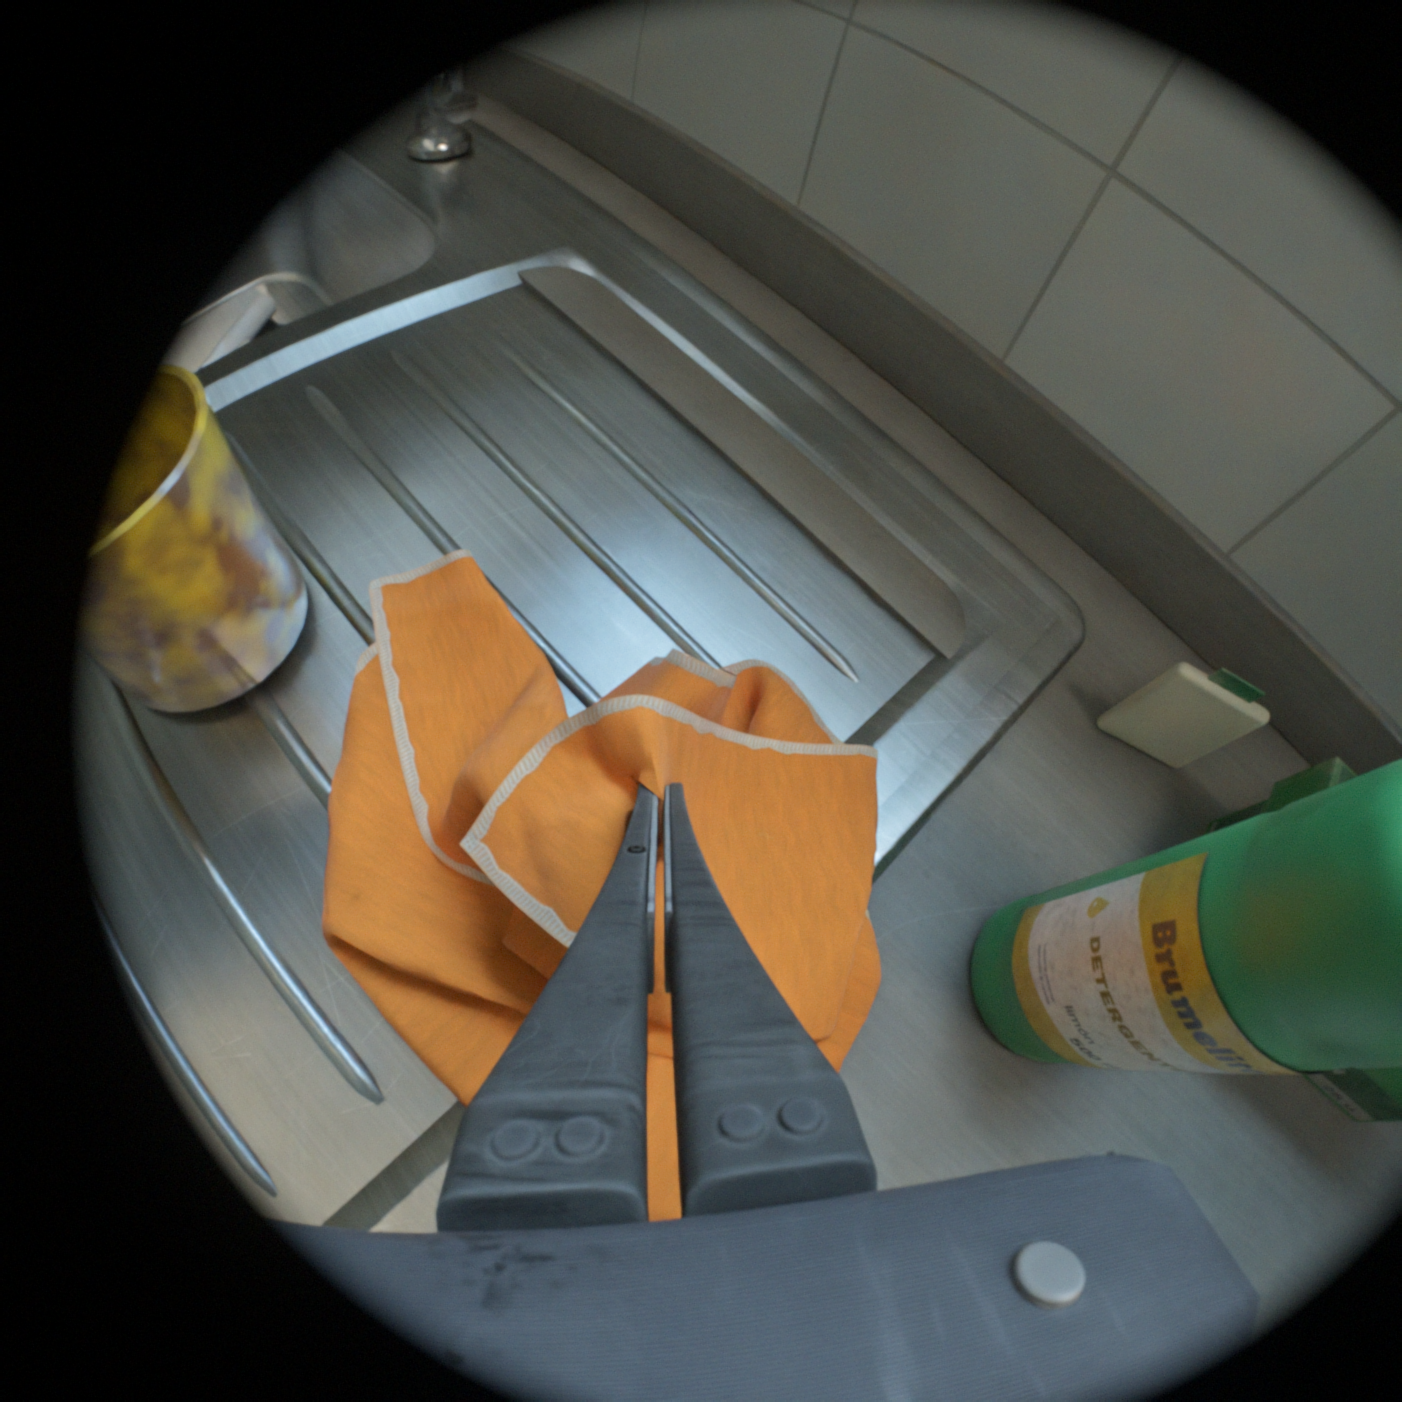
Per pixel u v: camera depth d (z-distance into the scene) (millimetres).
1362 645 288
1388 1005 99
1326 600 288
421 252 353
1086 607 336
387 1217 158
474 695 232
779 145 323
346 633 231
